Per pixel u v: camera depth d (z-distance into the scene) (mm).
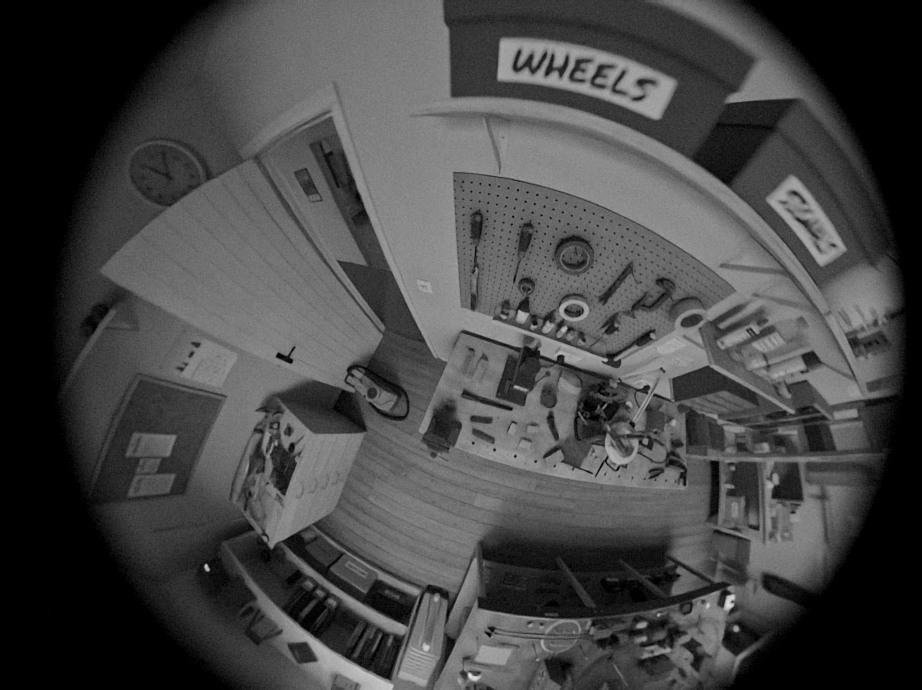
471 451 802
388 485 1310
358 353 1672
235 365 600
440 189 418
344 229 2034
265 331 686
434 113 138
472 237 487
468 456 1510
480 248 551
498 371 1010
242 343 554
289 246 696
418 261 728
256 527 427
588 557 953
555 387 972
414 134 286
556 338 717
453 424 823
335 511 1089
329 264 1069
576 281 521
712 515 863
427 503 1265
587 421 839
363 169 386
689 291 337
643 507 1141
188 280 252
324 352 1214
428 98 208
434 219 518
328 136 880
